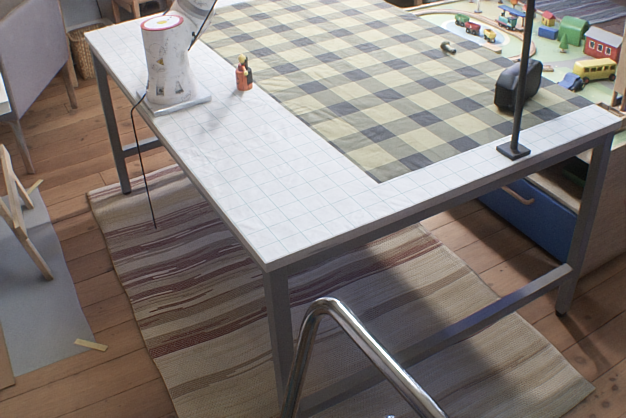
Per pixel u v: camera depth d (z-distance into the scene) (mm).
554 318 2039
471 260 2299
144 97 1786
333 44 2071
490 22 2771
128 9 3563
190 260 2360
